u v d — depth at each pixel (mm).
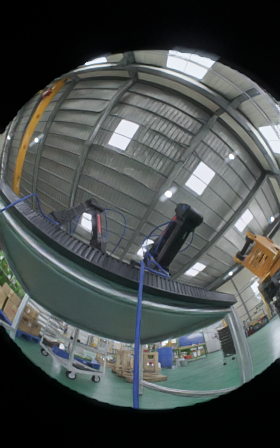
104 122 4159
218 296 314
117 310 344
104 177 6127
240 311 6828
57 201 6754
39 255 170
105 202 6985
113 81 2131
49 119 2539
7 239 209
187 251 8907
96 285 206
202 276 10802
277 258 504
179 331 507
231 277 10020
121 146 5102
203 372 592
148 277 255
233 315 310
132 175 6057
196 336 3357
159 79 2000
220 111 2622
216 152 4785
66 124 3687
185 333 461
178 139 4810
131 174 6028
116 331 553
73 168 5559
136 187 6441
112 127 4428
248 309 6174
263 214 6630
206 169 5580
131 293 247
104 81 1967
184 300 269
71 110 3057
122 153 5349
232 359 648
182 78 1312
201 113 3654
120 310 343
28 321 416
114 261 241
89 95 2605
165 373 966
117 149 5225
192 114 3795
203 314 300
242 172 5282
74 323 595
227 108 1879
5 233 193
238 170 5288
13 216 147
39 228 167
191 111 3679
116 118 4085
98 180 6013
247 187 5750
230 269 9770
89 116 3734
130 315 364
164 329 484
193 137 4662
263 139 2383
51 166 5297
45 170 5238
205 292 304
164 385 364
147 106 3682
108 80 1971
